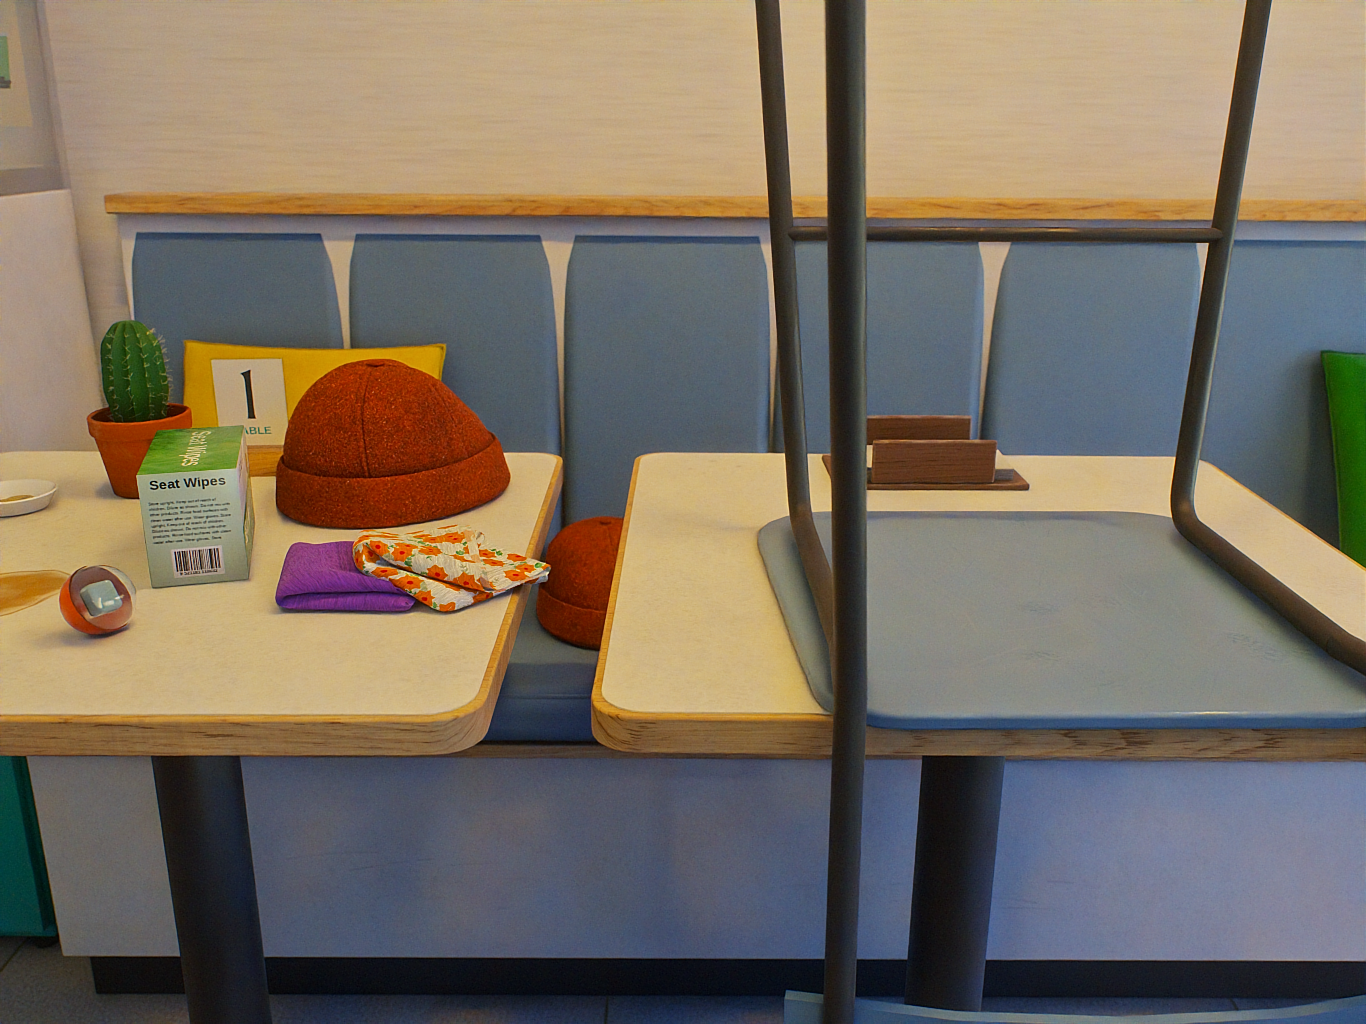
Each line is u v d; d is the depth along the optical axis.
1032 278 1.670
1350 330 1.687
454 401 1.104
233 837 1.082
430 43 1.637
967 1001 1.126
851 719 0.684
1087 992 1.582
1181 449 1.014
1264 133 1.676
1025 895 1.489
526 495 1.157
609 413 1.710
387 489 1.053
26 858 1.580
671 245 1.658
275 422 1.213
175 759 1.036
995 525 1.044
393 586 0.878
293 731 0.730
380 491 1.051
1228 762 1.434
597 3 1.622
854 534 0.643
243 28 1.631
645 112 1.665
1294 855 1.473
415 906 1.492
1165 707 0.723
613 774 1.436
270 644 0.828
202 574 0.931
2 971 1.620
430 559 0.893
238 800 1.083
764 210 1.621
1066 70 1.650
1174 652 0.797
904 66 1.648
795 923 1.501
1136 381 1.702
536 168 1.688
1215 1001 1.581
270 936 1.505
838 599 0.661
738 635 0.848
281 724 0.729
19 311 1.544
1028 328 1.685
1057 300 1.677
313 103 1.660
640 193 1.698
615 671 0.792
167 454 0.949
